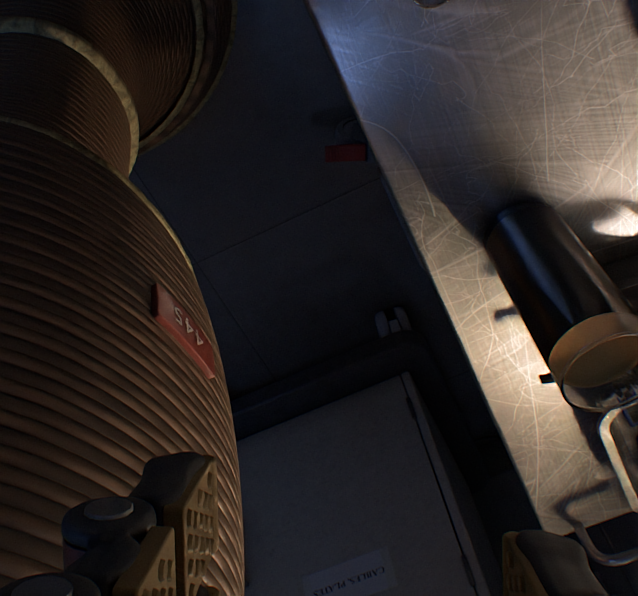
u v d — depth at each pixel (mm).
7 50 749
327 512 1435
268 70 1384
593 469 721
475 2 459
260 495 1532
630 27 476
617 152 527
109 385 358
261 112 1429
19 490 295
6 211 406
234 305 1683
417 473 1407
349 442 1525
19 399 320
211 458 150
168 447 370
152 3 1028
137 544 114
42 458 309
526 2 462
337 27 461
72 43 800
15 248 384
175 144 1452
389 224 1596
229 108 1420
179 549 128
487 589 1206
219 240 1583
